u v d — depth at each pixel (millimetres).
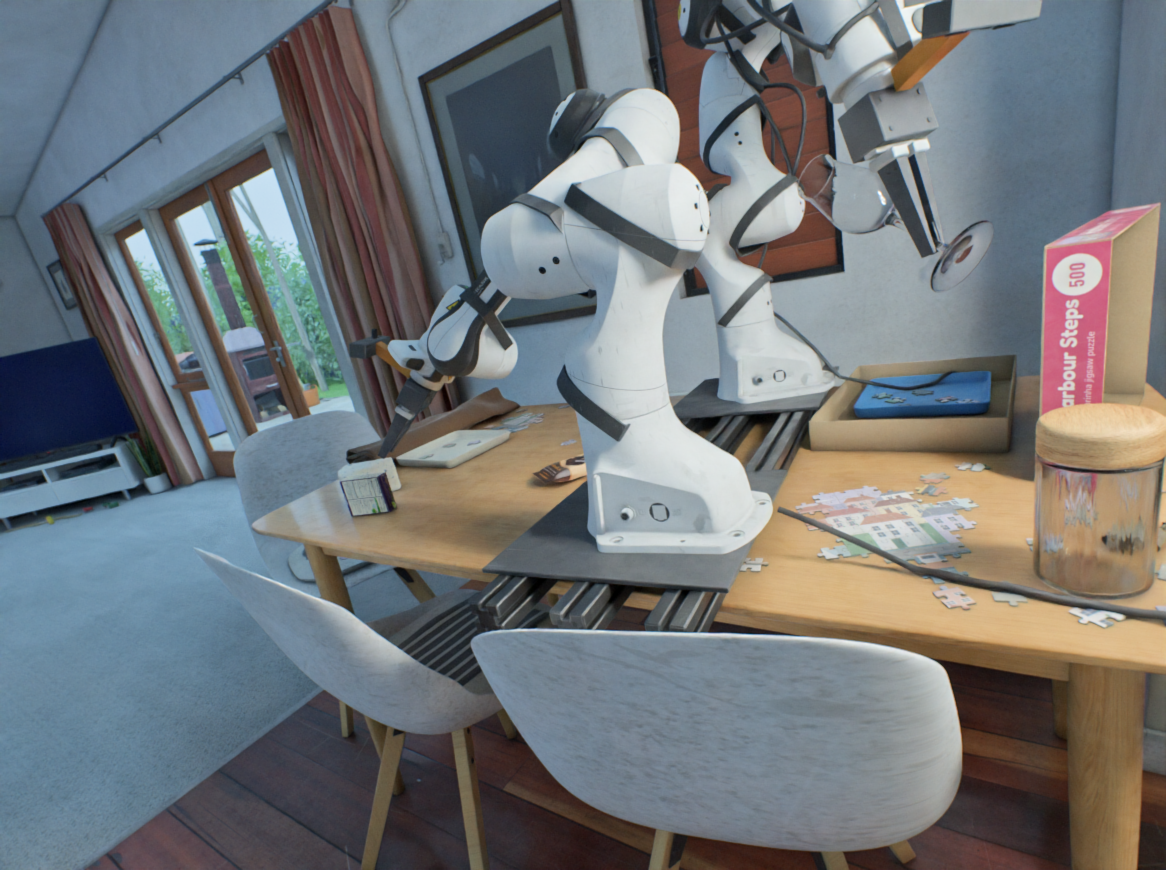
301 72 2780
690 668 473
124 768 1759
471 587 2382
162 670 2264
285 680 2025
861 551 652
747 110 1063
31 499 5071
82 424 5141
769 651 438
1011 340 1804
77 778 1760
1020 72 1579
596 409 656
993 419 807
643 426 657
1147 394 902
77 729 2004
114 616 2852
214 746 1769
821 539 698
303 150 2981
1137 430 455
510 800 1364
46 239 5290
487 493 1100
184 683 2142
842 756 495
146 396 4999
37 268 5617
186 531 3957
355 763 1580
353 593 2552
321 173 2952
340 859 1309
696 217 572
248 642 2332
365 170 2773
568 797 1340
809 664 438
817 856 742
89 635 2704
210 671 2183
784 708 474
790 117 1970
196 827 1483
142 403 5025
